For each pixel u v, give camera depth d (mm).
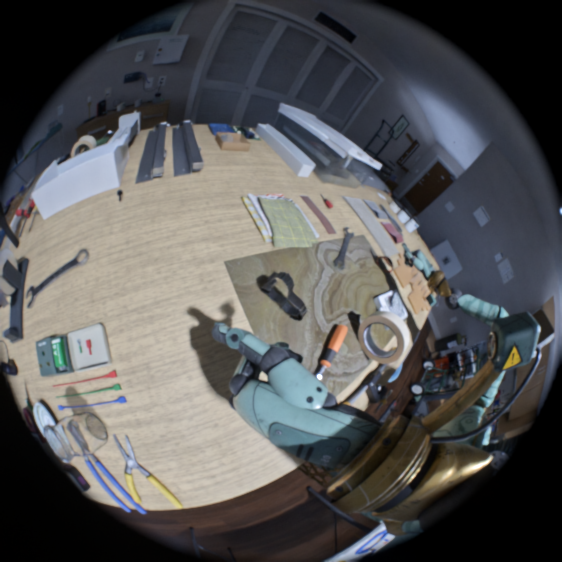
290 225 397
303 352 286
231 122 1435
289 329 297
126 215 264
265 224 375
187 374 204
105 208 245
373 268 482
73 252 177
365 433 53
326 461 51
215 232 332
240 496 446
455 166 2418
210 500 92
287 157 585
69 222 184
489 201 861
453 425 126
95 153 224
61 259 155
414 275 610
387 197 992
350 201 635
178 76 612
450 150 2118
